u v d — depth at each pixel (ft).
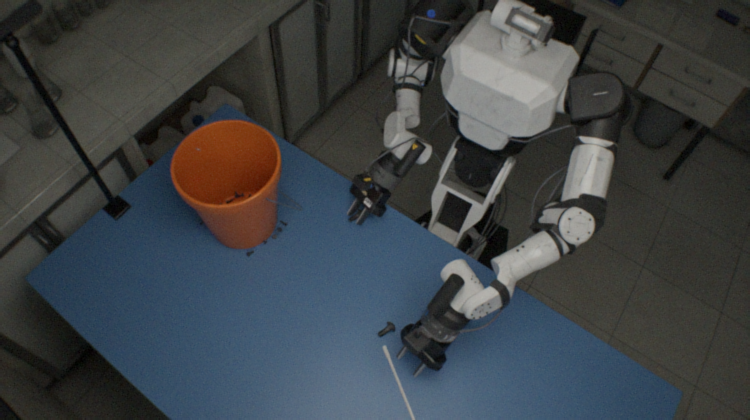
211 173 4.655
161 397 4.025
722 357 7.101
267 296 4.512
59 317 5.805
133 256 4.649
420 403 4.099
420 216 7.460
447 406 4.094
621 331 7.263
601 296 7.535
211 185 4.733
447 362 4.279
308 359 4.244
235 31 5.900
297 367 4.206
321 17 7.206
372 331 4.391
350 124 9.018
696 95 7.224
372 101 9.318
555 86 3.587
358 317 4.450
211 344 4.269
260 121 7.926
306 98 8.099
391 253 4.780
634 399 4.166
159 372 4.126
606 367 4.301
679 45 6.817
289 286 4.570
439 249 4.822
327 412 4.033
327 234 4.854
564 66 3.665
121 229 4.786
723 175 8.826
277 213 4.784
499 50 3.705
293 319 4.416
